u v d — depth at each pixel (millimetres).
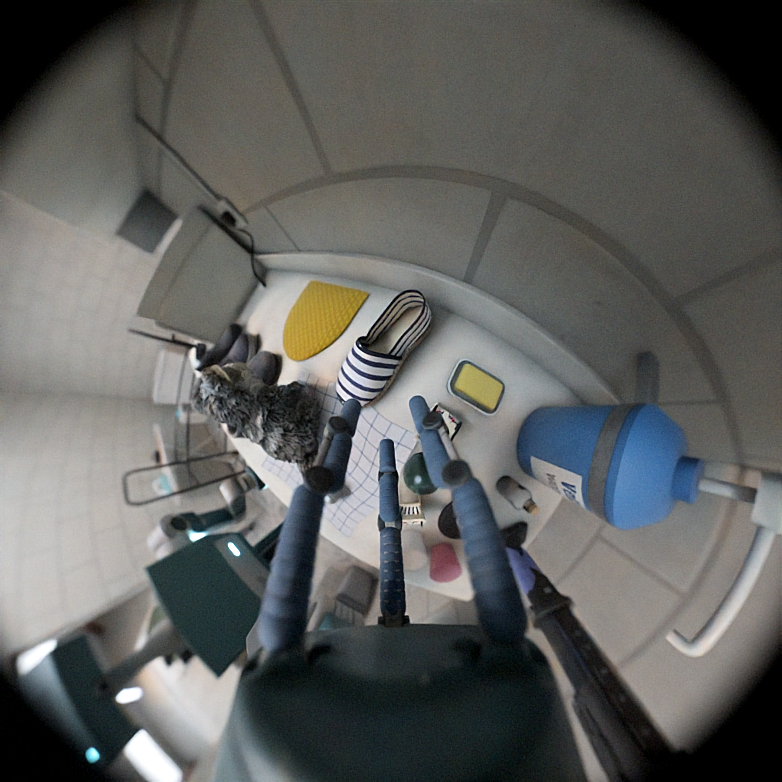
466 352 269
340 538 282
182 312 237
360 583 921
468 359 253
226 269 293
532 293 142
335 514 289
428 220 131
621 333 74
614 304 63
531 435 195
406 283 262
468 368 240
